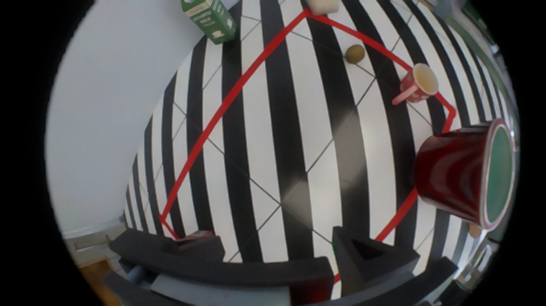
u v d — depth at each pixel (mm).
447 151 166
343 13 315
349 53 270
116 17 129
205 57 396
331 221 298
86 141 220
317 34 327
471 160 106
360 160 294
